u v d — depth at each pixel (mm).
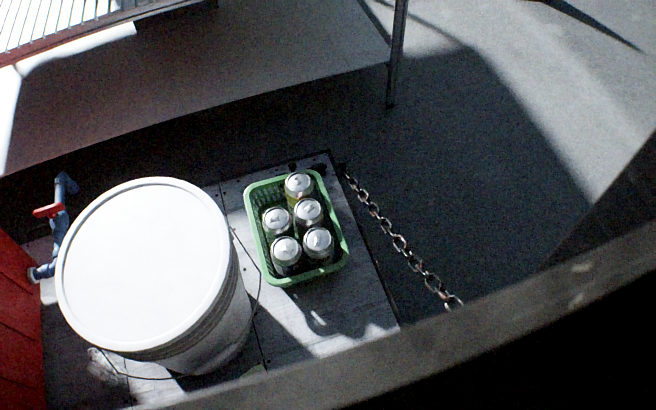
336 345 905
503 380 300
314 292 968
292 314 942
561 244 296
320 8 1742
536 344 309
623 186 222
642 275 168
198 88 1501
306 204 951
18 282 800
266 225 922
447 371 153
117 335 582
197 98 1475
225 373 874
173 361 707
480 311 163
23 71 1625
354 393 149
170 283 625
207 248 655
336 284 977
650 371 210
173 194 707
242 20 1711
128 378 862
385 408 293
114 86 1530
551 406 287
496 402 292
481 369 299
